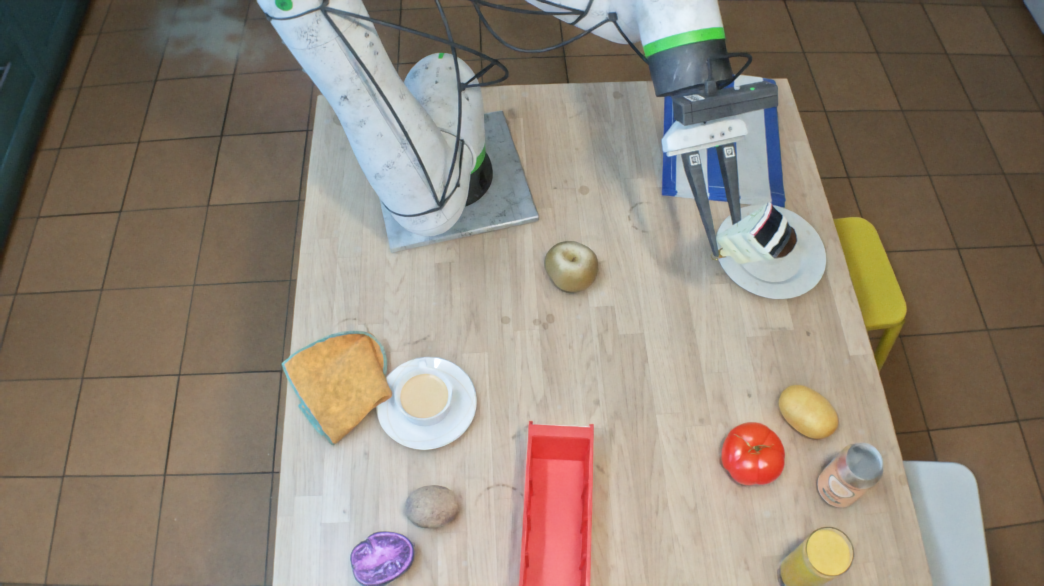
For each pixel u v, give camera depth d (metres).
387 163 1.097
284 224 2.568
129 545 2.033
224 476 2.138
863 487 1.093
